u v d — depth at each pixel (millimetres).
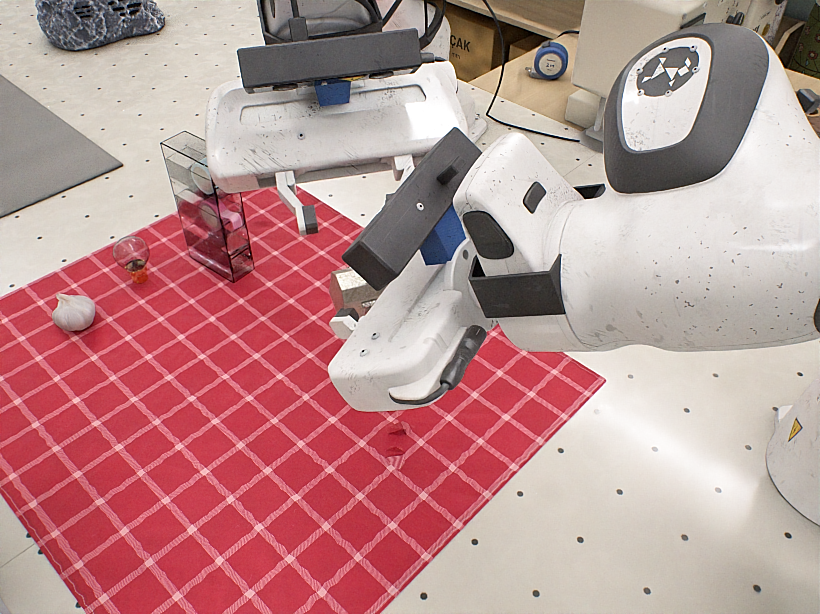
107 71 1433
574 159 1216
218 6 1697
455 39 3036
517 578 667
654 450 776
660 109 350
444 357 405
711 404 825
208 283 964
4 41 1531
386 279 396
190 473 744
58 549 680
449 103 543
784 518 718
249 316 918
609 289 355
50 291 947
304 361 862
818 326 314
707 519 716
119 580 658
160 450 764
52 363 853
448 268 436
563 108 1350
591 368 863
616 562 680
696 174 335
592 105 1258
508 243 370
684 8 1012
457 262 437
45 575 662
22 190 1111
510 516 714
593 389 837
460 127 539
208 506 716
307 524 703
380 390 413
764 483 748
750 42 349
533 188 383
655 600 654
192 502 719
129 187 1132
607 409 817
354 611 640
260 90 485
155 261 996
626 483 745
